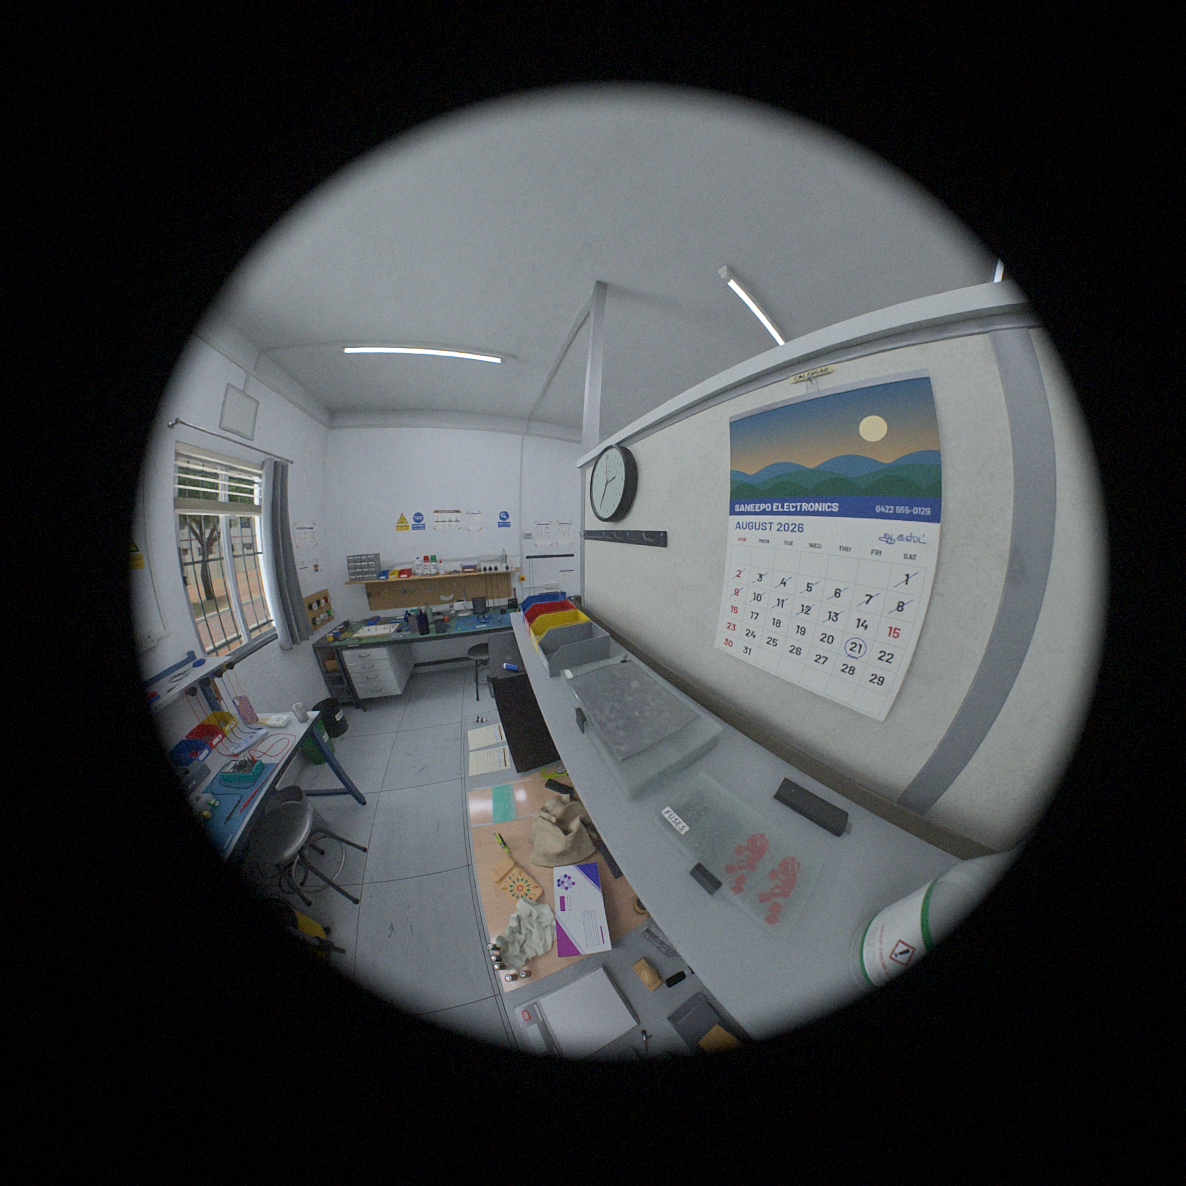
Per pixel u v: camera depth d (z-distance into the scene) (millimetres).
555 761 652
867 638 196
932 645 134
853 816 128
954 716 97
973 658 92
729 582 383
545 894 248
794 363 227
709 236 427
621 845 157
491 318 876
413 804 774
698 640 467
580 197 291
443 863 528
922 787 101
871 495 186
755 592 340
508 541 2507
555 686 441
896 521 164
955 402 83
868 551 196
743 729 308
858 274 340
